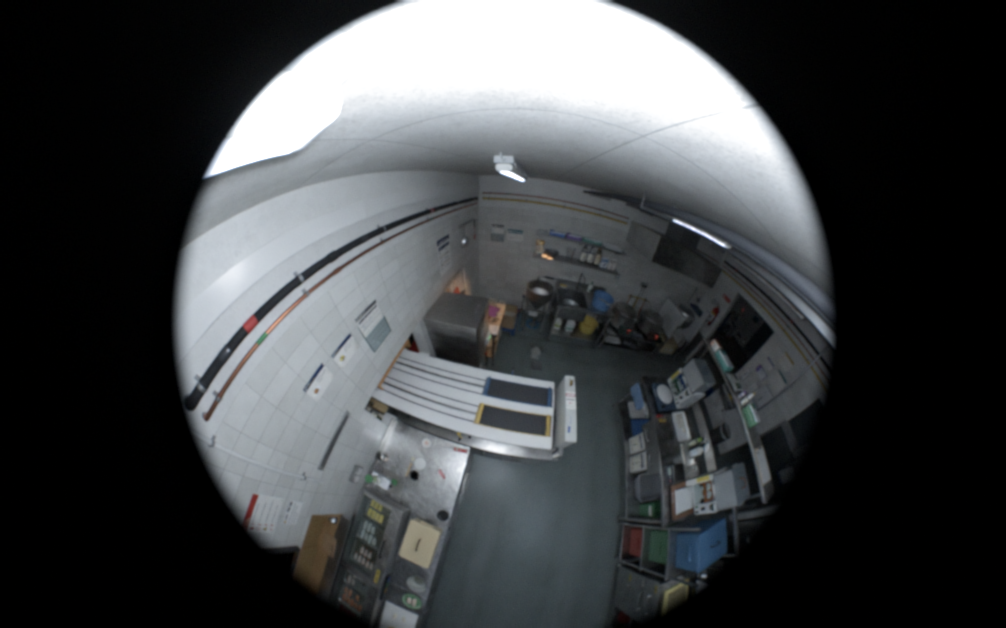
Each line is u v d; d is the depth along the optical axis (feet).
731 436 3.338
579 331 10.615
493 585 1.752
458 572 2.089
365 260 2.780
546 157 1.974
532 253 9.745
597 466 5.385
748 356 8.562
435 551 1.704
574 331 10.596
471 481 5.069
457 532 3.421
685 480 2.381
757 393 2.523
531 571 2.229
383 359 3.788
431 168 3.333
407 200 3.263
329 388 2.161
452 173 4.991
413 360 5.305
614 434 6.393
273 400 1.005
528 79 0.304
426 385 4.708
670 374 8.683
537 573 2.139
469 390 4.722
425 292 5.411
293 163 0.399
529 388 4.762
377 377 3.581
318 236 1.537
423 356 5.462
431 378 4.898
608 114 0.438
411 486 2.960
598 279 9.819
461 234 7.259
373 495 2.258
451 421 4.014
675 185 1.078
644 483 3.949
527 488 4.936
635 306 10.286
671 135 0.343
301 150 0.333
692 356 8.743
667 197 1.887
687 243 5.127
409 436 3.992
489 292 12.122
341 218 1.836
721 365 2.940
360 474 2.434
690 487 2.010
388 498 2.535
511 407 4.422
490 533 3.510
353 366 2.807
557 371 9.158
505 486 4.996
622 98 0.269
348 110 0.264
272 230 0.841
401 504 2.521
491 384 4.806
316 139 0.335
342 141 0.536
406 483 2.989
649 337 8.935
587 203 7.261
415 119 0.620
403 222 3.359
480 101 0.510
